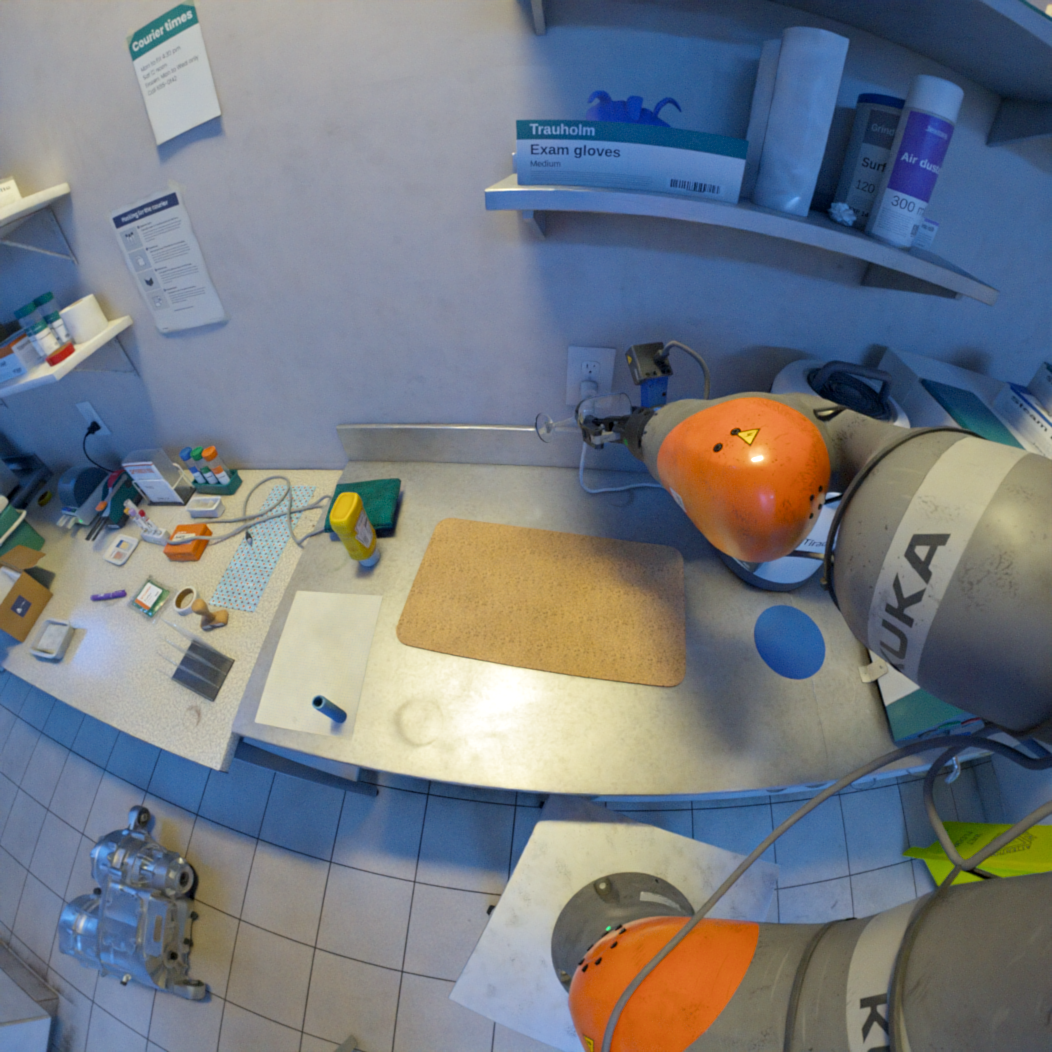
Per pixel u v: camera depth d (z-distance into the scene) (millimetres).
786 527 262
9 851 776
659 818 1172
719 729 550
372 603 690
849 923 153
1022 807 824
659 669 611
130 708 565
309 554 757
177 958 692
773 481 253
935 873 827
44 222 418
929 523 138
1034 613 94
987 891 90
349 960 858
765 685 588
